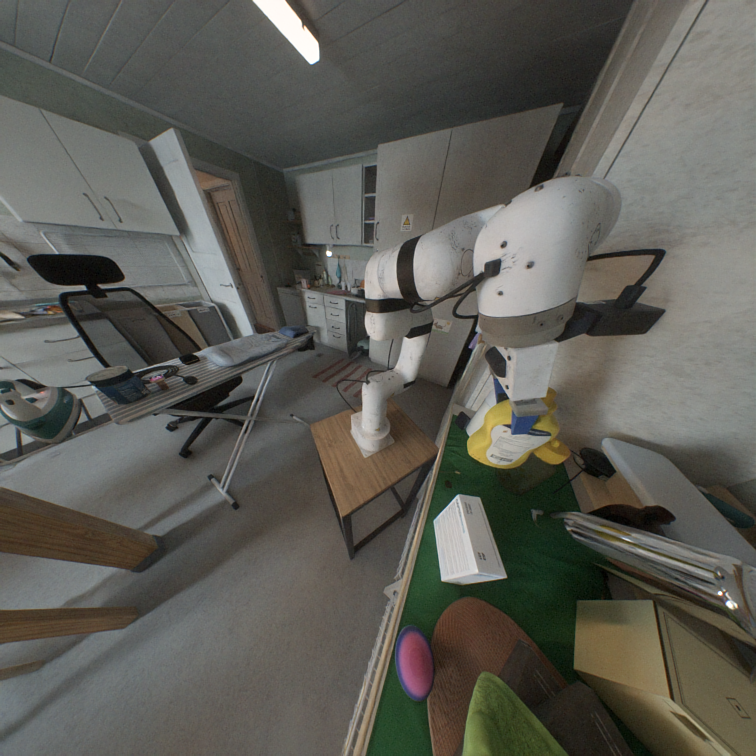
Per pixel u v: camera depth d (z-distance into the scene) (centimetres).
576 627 26.2
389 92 118.5
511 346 17.7
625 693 19.4
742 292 28.3
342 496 47.7
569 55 91.3
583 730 17.1
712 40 21.5
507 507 39.0
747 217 25.4
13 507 51.2
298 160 214.9
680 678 17.1
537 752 15.9
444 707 20.8
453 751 18.9
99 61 110.6
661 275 31.2
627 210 29.8
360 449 59.1
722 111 23.0
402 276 22.4
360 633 74.3
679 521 28.7
